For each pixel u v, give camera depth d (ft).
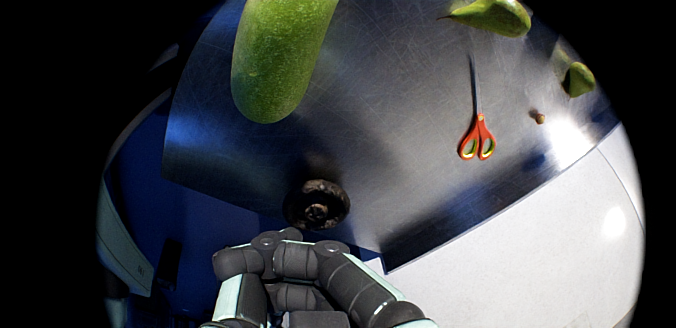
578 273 0.757
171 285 4.426
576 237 0.814
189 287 8.375
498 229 1.254
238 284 0.275
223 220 4.866
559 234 0.916
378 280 0.303
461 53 0.476
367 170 0.952
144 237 3.986
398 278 1.743
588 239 0.738
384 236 1.579
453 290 1.377
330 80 0.537
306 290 0.399
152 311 5.805
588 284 0.678
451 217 1.480
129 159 1.798
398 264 1.707
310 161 0.826
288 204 0.838
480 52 0.461
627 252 0.435
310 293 0.395
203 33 0.198
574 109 0.618
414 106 0.685
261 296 0.296
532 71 0.485
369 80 0.564
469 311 1.245
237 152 0.667
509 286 1.099
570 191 0.883
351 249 2.251
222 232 5.297
